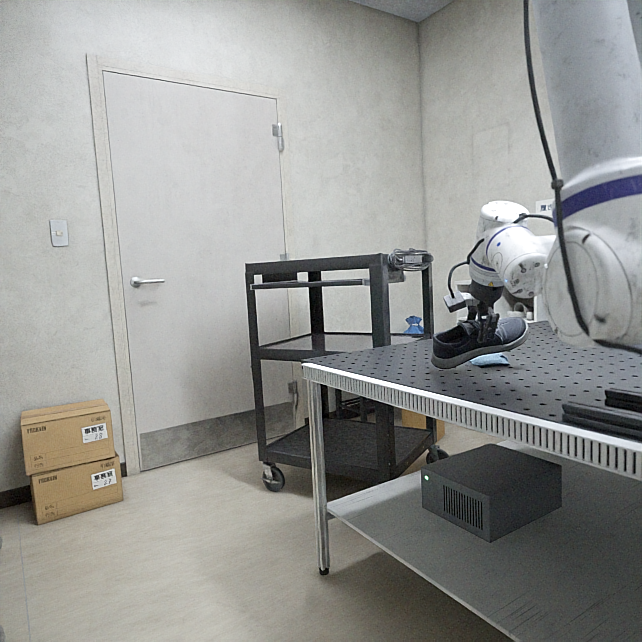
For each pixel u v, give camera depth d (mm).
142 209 2522
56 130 2298
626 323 594
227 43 2726
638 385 1049
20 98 2214
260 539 1877
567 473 1782
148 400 2594
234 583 1617
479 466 1551
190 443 2732
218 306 2777
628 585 1160
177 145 2600
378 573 1628
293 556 1752
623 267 580
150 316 2575
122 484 2459
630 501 1555
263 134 2868
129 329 2521
